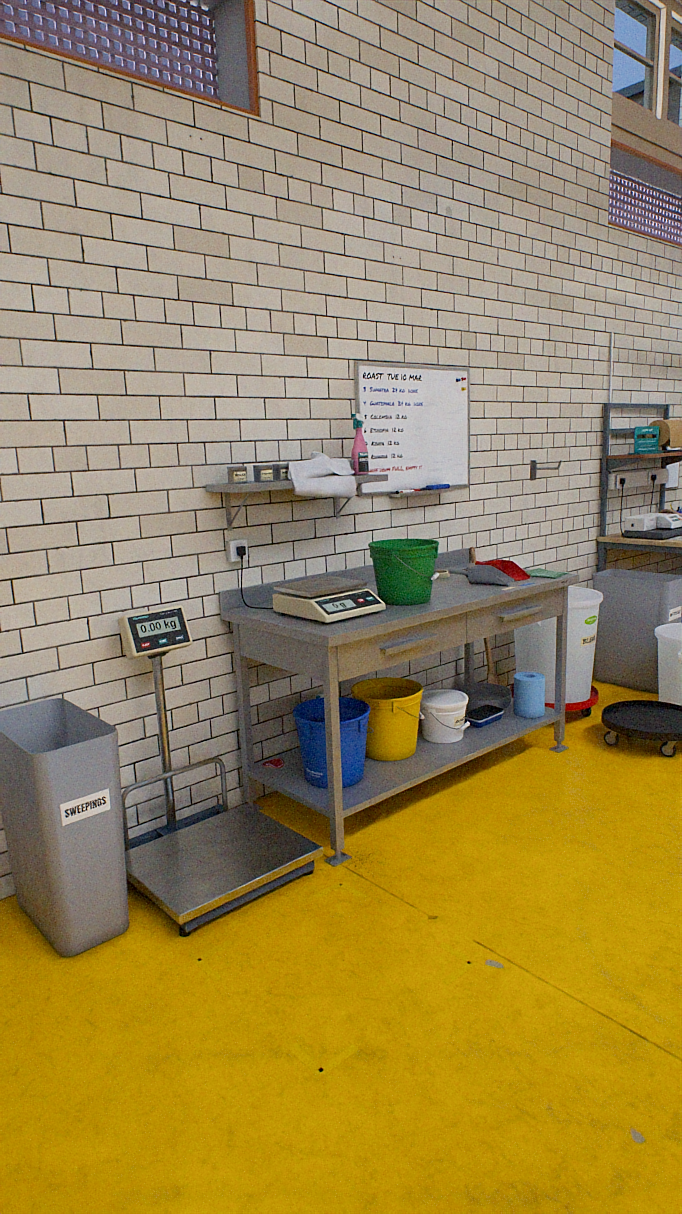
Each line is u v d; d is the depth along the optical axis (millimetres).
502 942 2376
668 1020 2032
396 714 3218
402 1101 1813
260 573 3275
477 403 4073
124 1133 1757
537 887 2662
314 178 3190
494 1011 2089
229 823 2980
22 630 2636
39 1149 1725
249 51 2943
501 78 3861
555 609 3630
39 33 2687
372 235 3438
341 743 2981
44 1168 1678
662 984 2167
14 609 2609
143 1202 1593
